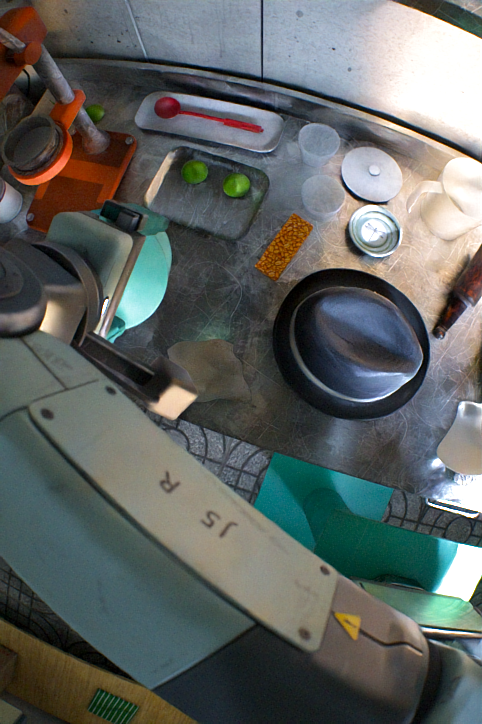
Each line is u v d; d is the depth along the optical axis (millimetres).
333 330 620
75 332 228
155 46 663
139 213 277
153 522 109
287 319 729
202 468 144
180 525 114
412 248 729
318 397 721
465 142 657
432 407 715
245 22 546
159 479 126
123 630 105
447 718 89
